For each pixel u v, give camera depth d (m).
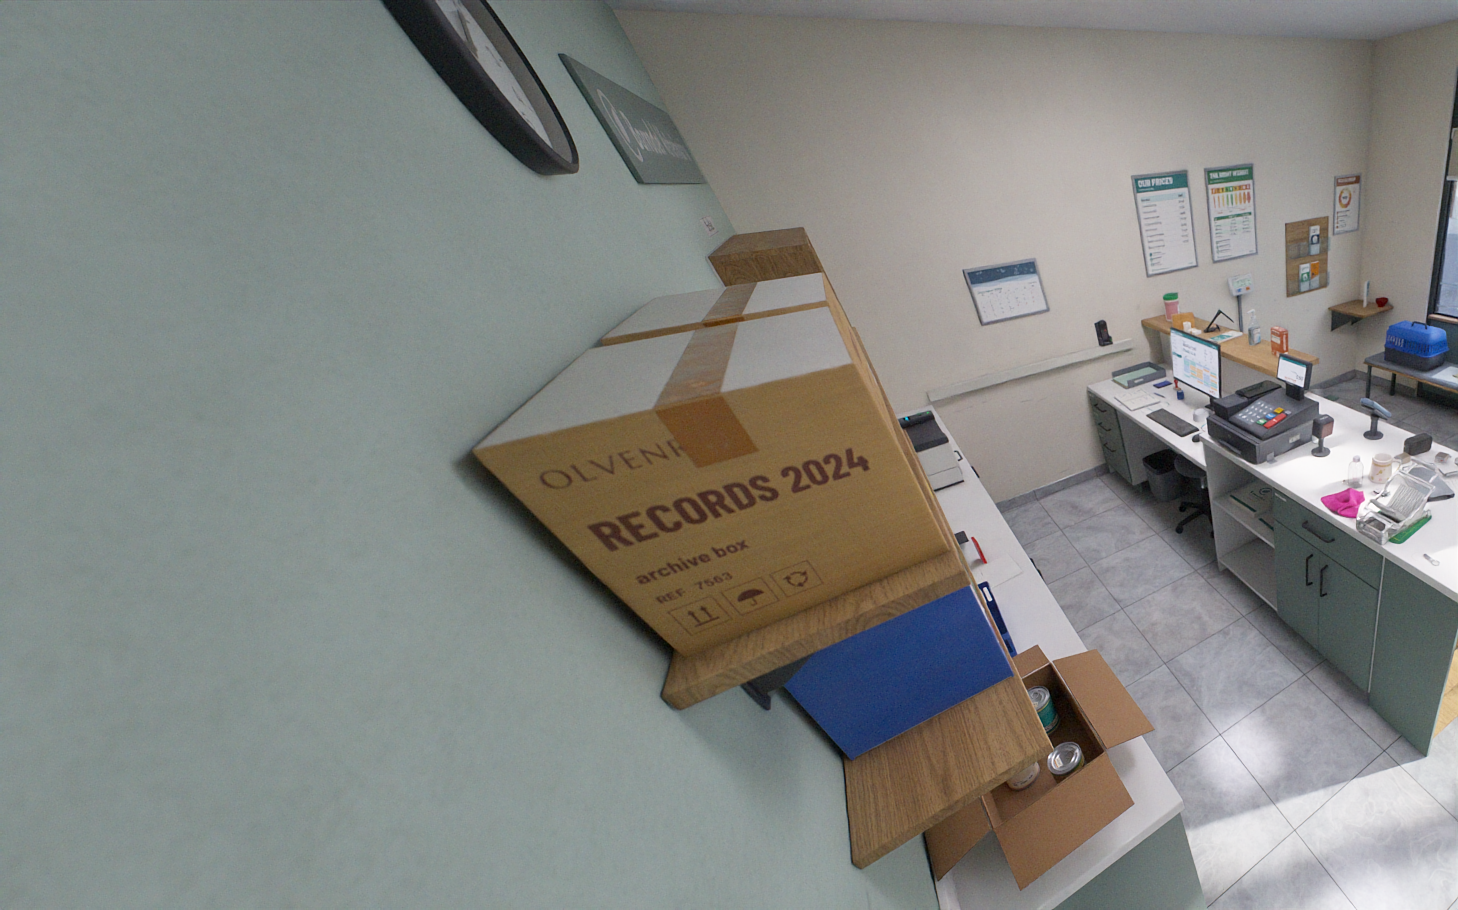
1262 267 4.337
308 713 0.266
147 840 0.204
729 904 0.481
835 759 0.846
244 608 0.261
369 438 0.360
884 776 0.839
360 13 0.560
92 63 0.305
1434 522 1.924
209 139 0.349
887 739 0.886
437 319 0.467
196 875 0.211
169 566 0.243
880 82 2.572
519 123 0.712
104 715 0.208
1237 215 3.998
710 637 0.561
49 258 0.252
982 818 1.048
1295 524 2.232
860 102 2.561
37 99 0.274
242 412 0.297
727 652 0.560
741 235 2.228
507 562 0.421
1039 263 3.333
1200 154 3.643
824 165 2.579
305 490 0.309
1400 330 4.425
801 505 0.559
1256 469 2.328
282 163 0.392
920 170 2.800
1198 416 3.166
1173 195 3.646
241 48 0.404
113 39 0.322
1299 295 4.694
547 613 0.435
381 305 0.418
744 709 0.656
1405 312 4.788
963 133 2.841
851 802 0.807
